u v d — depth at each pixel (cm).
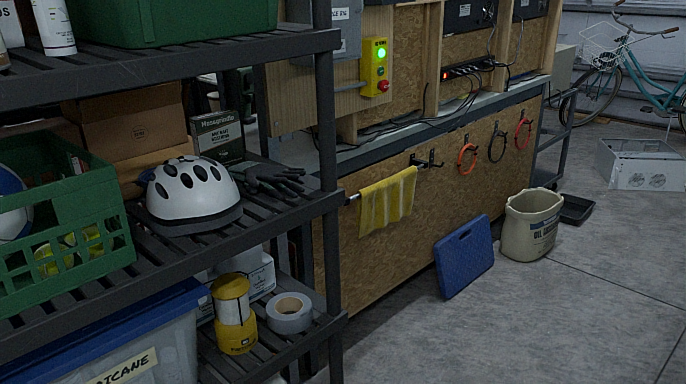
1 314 80.0
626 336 210.0
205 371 120.8
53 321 81.1
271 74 137.2
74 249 85.8
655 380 188.1
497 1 215.1
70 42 82.8
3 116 263.0
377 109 182.5
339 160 166.1
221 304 119.9
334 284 133.7
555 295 236.3
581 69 483.6
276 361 124.0
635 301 230.9
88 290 87.4
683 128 403.9
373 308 230.7
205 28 92.6
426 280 249.6
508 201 263.1
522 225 253.9
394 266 211.1
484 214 252.9
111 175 86.8
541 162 386.7
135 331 95.4
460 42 207.8
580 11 472.1
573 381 188.7
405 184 186.0
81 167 131.3
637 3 438.7
